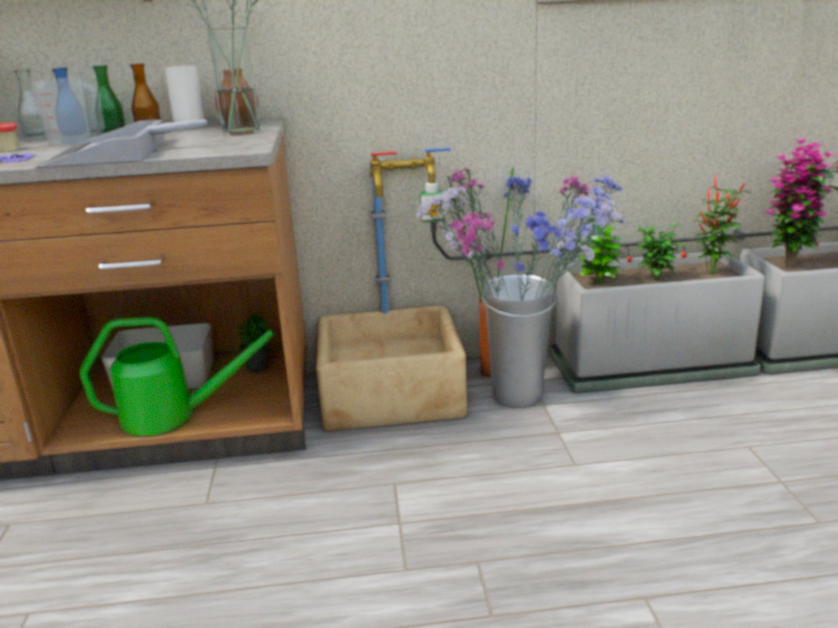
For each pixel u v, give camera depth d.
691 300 2.117
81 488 1.859
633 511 1.681
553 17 2.047
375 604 1.458
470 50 2.056
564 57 2.091
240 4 1.949
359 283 2.279
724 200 2.094
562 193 2.132
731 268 2.270
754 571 1.493
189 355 2.039
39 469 1.906
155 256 1.665
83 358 2.153
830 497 1.694
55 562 1.612
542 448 1.928
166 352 1.959
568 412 2.087
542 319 2.017
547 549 1.579
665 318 2.129
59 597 1.515
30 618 1.465
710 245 2.174
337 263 2.247
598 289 2.080
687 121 2.200
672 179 2.263
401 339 2.327
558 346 2.354
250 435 1.936
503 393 2.117
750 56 2.147
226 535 1.668
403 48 2.035
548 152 2.189
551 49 2.079
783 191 2.178
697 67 2.143
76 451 1.848
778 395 2.120
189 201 1.627
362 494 1.784
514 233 2.273
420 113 2.106
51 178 1.557
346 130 2.101
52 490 1.856
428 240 2.251
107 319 2.222
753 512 1.659
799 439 1.913
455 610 1.434
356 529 1.667
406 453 1.936
